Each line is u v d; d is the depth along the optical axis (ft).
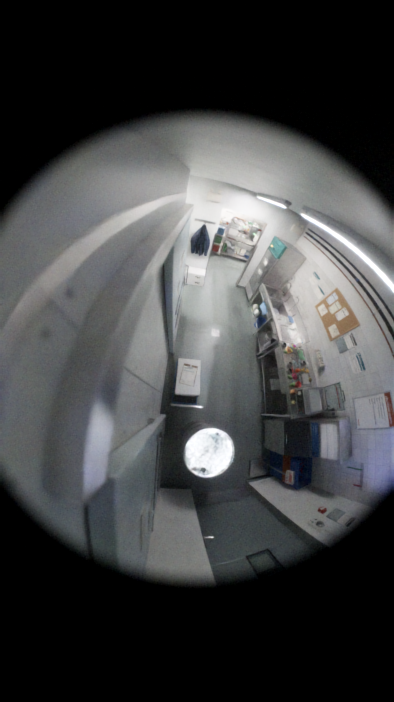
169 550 1.381
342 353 4.453
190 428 5.466
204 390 7.807
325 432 3.674
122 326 0.941
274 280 8.923
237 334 10.081
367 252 0.956
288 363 6.187
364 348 3.354
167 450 5.955
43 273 0.390
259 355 9.626
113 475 0.766
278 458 5.743
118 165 0.444
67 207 0.341
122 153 0.377
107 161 0.339
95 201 0.499
